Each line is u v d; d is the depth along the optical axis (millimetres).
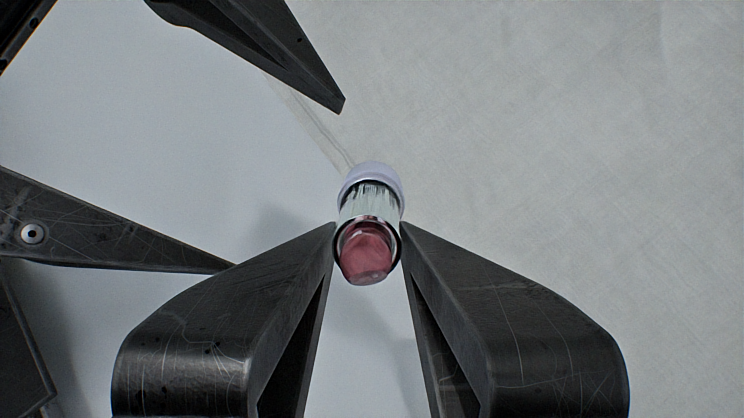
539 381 70
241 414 71
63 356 330
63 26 417
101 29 408
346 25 365
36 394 276
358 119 341
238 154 351
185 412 71
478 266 104
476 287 93
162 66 386
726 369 260
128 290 336
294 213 330
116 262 117
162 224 346
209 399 70
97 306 337
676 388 262
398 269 307
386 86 344
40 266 354
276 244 326
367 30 360
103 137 376
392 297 303
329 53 361
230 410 71
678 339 268
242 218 336
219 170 350
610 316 278
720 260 276
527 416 70
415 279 123
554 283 288
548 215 300
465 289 92
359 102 345
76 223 113
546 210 301
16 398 278
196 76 377
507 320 79
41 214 110
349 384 293
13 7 141
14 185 108
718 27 314
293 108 353
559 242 294
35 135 389
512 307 84
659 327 272
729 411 255
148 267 121
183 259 124
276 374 111
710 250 278
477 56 339
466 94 332
